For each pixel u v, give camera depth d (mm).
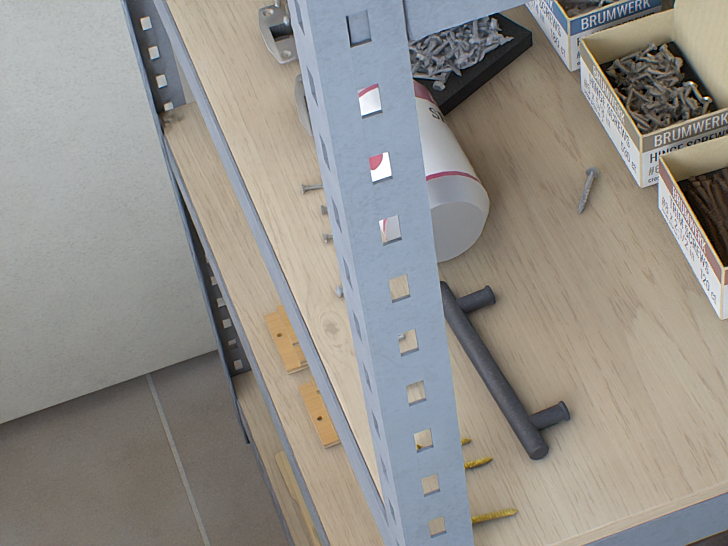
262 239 1213
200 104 1330
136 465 2286
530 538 1036
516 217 1186
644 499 1044
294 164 1238
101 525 2236
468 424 1089
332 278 1172
